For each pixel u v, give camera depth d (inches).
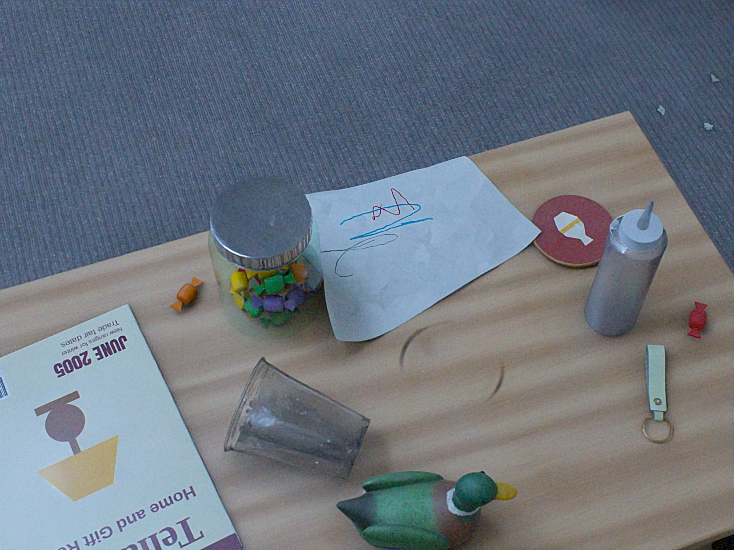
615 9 79.79
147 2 80.28
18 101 75.24
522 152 50.75
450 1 80.26
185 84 76.03
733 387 44.31
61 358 44.81
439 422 43.52
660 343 45.39
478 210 48.96
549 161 50.46
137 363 44.68
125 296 46.66
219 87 75.88
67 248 68.79
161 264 47.51
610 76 76.33
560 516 41.45
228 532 40.90
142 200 70.75
